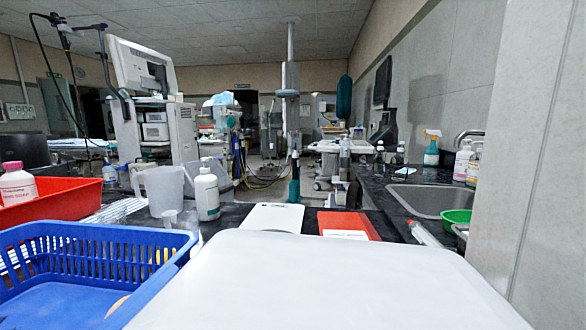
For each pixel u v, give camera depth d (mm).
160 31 4161
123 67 1648
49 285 394
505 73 273
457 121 1166
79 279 391
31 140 1593
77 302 356
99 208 716
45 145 1687
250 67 6513
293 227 572
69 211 624
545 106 224
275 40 4670
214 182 641
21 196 631
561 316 205
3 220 487
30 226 391
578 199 194
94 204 696
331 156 3307
